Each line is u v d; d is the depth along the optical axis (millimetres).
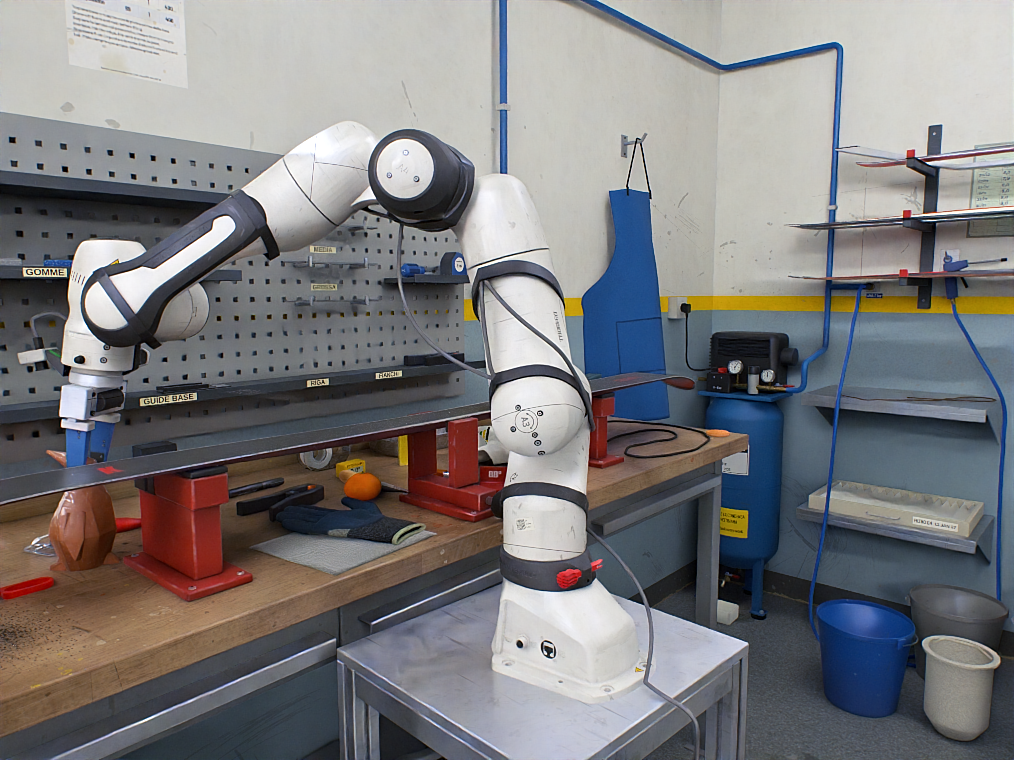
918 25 2583
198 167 1444
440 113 1928
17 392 1242
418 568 1101
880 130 2693
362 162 919
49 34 1251
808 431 2965
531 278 901
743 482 2832
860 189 2756
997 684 2407
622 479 1518
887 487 2787
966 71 2502
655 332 2534
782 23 2889
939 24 2541
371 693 945
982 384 2553
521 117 2168
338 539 1149
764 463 2821
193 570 956
